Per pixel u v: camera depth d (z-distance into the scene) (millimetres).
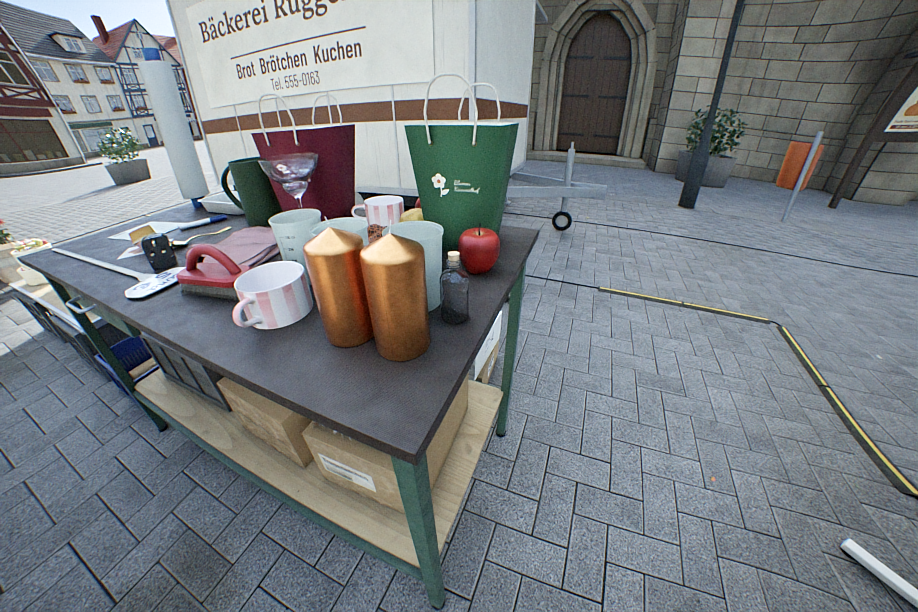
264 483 773
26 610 669
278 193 745
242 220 898
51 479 936
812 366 1385
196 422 909
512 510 933
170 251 620
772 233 3208
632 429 1170
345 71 2181
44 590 697
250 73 2484
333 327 383
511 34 2455
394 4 1832
